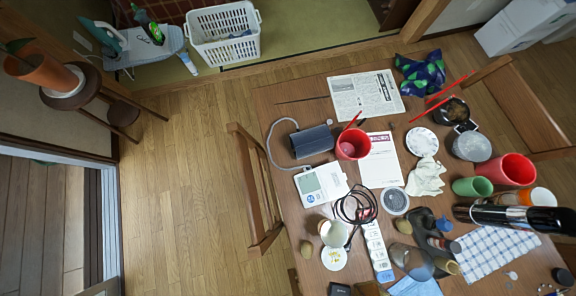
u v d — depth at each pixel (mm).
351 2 1788
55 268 1155
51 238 1199
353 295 545
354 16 1742
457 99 652
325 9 1758
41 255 1172
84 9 1398
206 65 1569
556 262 578
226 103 1478
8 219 1224
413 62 700
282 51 1621
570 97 1551
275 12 1737
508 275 566
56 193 1273
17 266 1154
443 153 666
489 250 580
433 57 721
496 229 597
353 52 1632
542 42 1697
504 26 1493
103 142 1256
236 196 1290
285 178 632
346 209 609
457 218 593
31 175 1302
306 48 1634
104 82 1249
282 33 1673
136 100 1470
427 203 619
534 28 1358
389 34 1693
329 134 587
